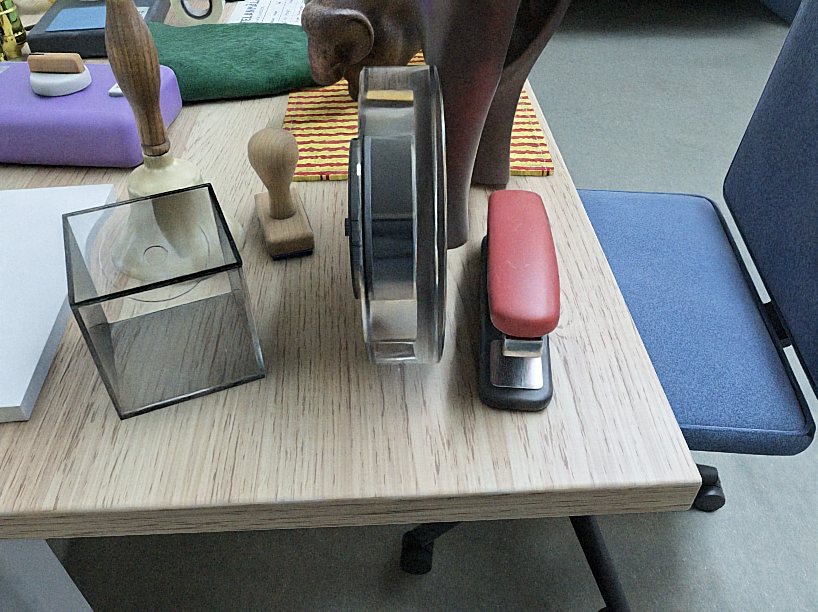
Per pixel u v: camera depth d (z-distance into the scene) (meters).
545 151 0.538
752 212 0.869
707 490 1.110
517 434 0.336
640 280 0.850
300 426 0.341
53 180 0.522
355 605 1.024
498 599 1.028
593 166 1.980
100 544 1.102
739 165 0.929
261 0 0.831
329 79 0.555
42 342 0.371
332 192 0.504
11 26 0.682
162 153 0.405
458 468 0.322
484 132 0.482
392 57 0.569
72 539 1.108
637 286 0.840
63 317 0.395
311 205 0.491
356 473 0.320
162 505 0.309
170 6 0.809
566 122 2.189
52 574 0.470
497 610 1.016
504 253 0.350
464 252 0.447
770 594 1.028
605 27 2.826
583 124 2.178
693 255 0.886
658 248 0.897
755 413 0.703
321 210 0.486
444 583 1.048
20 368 0.357
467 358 0.375
